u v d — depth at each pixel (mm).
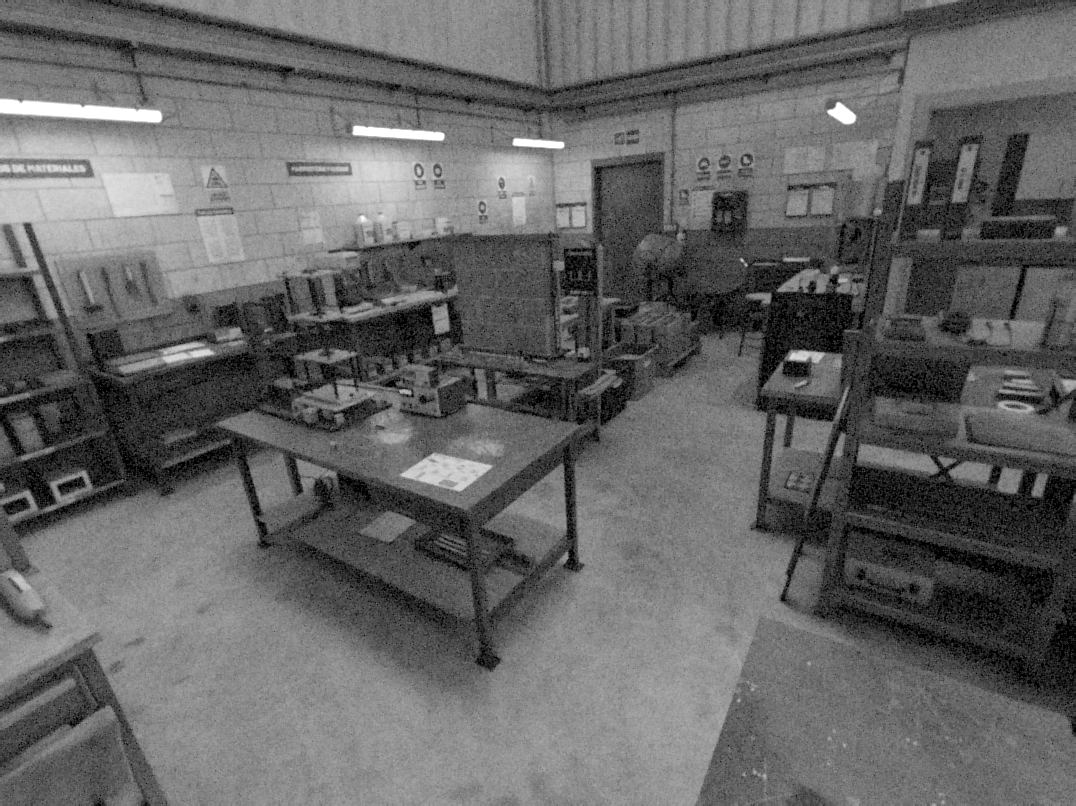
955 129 5326
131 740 1344
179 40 3718
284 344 4206
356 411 2711
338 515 2870
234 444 2774
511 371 3749
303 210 4865
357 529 2750
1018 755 958
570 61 7373
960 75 3123
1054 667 1947
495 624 2127
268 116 4480
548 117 7714
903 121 3335
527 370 3708
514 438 2321
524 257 3699
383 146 5468
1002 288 5095
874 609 2126
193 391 4330
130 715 2022
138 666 2247
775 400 2576
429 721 1917
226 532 3175
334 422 2588
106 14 3518
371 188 5428
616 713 1897
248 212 4468
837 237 6269
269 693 2076
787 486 2829
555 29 7339
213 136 4160
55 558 3038
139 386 3432
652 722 1856
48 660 1160
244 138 4350
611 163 7471
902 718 1039
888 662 1161
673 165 7021
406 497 2031
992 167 5268
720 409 4424
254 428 2640
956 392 2171
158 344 4060
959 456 1788
